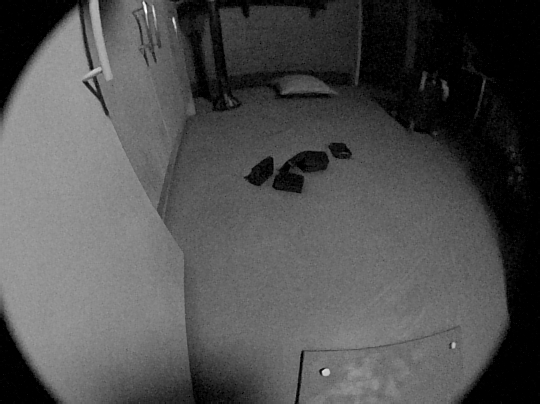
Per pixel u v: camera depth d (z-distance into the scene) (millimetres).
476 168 772
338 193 678
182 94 911
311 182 724
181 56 912
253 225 614
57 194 122
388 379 274
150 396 160
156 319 270
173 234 611
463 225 519
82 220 159
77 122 148
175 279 402
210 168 828
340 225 588
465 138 1079
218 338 402
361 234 559
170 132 663
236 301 462
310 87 1322
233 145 940
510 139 724
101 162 204
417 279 435
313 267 507
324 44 1423
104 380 106
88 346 112
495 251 401
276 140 944
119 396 111
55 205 118
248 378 336
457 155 862
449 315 335
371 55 2199
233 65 1505
